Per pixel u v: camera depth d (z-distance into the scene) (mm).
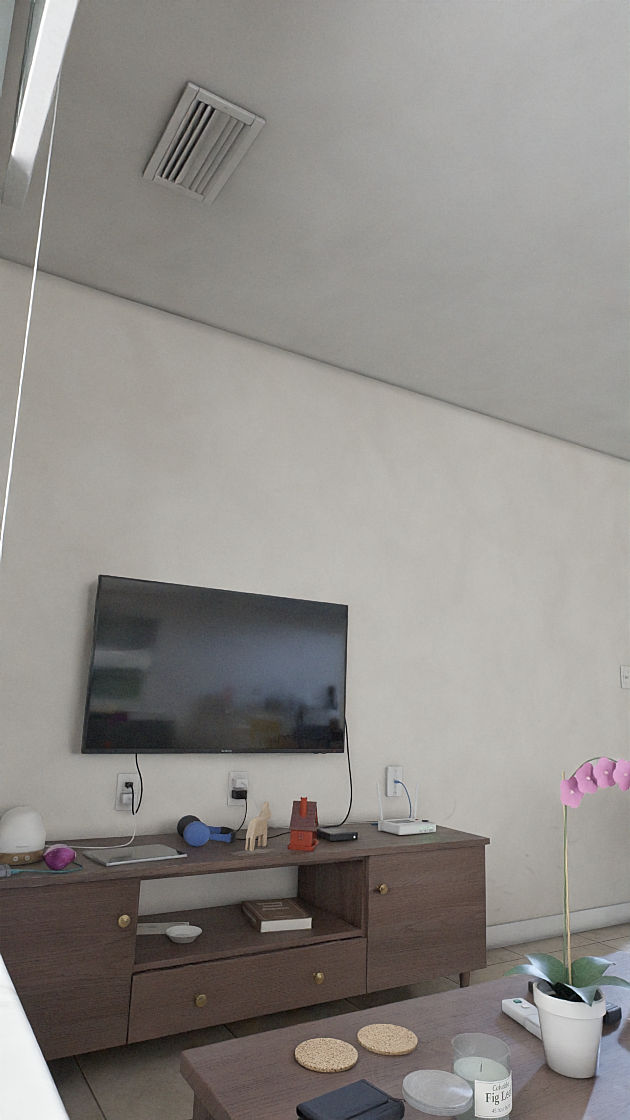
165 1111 1722
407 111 1728
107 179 1993
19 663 2209
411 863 2331
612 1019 1262
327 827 2585
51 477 2348
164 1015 1856
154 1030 1838
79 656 2306
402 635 3008
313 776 2683
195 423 2654
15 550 2254
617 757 3603
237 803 2504
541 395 3245
